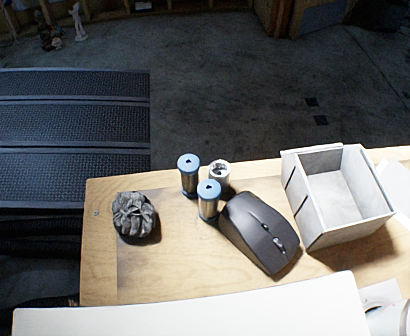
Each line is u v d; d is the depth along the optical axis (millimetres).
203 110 1828
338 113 1853
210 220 382
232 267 352
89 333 170
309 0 2076
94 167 1491
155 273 346
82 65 2113
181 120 1777
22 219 1380
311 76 2066
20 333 165
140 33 2369
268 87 1971
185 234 376
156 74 2032
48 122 1587
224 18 2535
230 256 360
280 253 336
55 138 1536
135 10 2497
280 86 1982
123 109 1773
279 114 1825
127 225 350
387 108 1912
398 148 466
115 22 2503
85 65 2112
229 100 1885
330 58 2224
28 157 1426
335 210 393
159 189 412
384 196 331
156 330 174
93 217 385
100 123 1670
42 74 1803
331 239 335
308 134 1737
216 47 2240
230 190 414
